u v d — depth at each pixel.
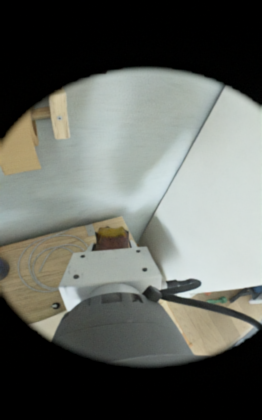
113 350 0.060
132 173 0.394
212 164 0.334
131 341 0.067
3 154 0.131
